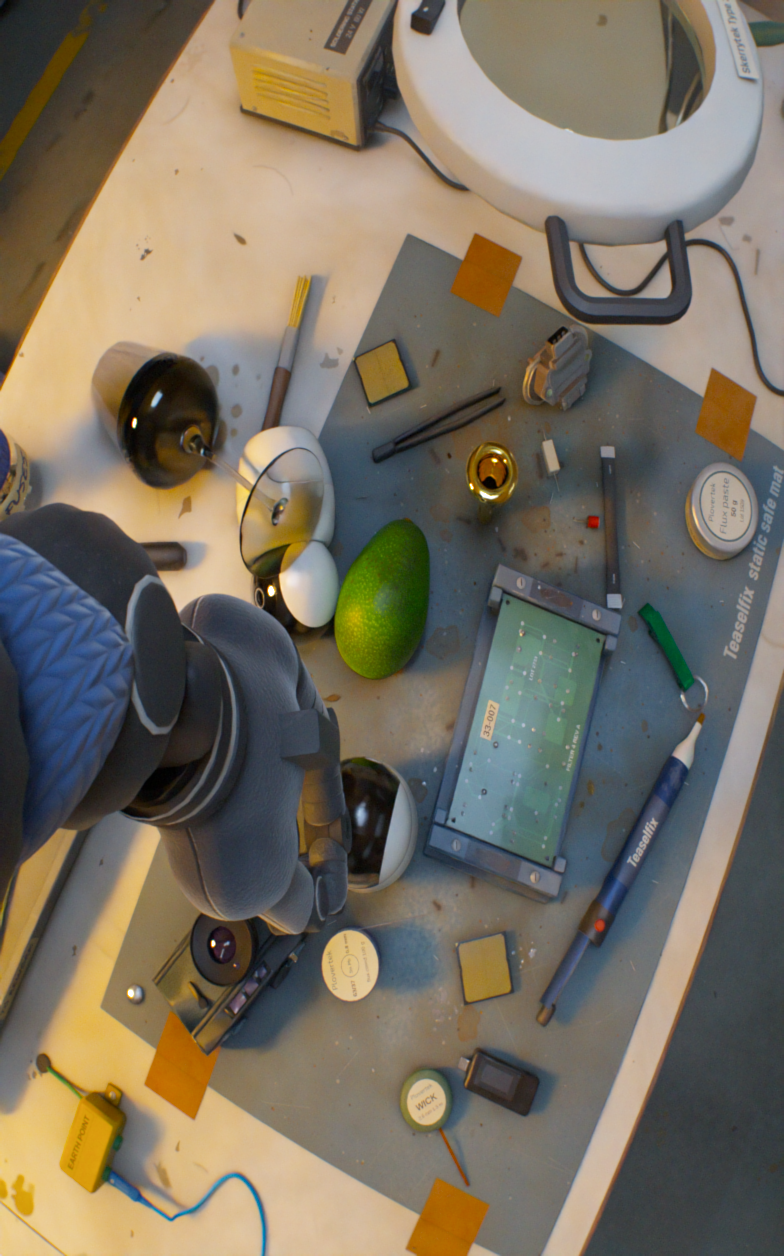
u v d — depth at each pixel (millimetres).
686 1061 1359
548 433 698
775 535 679
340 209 741
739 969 1381
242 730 305
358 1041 626
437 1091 607
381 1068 622
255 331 723
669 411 699
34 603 181
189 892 326
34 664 179
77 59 1742
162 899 647
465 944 631
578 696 607
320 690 670
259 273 733
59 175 1683
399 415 704
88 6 1773
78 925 647
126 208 751
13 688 154
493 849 588
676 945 631
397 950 636
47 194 1676
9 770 147
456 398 705
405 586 615
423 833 650
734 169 340
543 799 597
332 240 736
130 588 220
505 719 606
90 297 736
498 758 602
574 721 605
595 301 337
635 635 669
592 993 626
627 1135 608
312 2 678
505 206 351
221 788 299
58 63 1743
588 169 336
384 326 718
